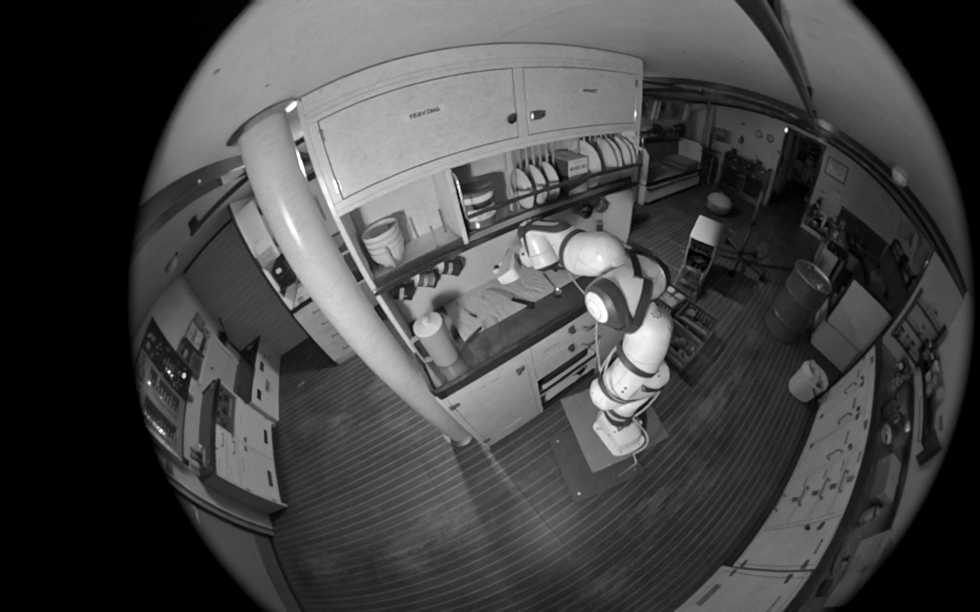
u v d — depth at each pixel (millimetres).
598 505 1312
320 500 1117
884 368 674
